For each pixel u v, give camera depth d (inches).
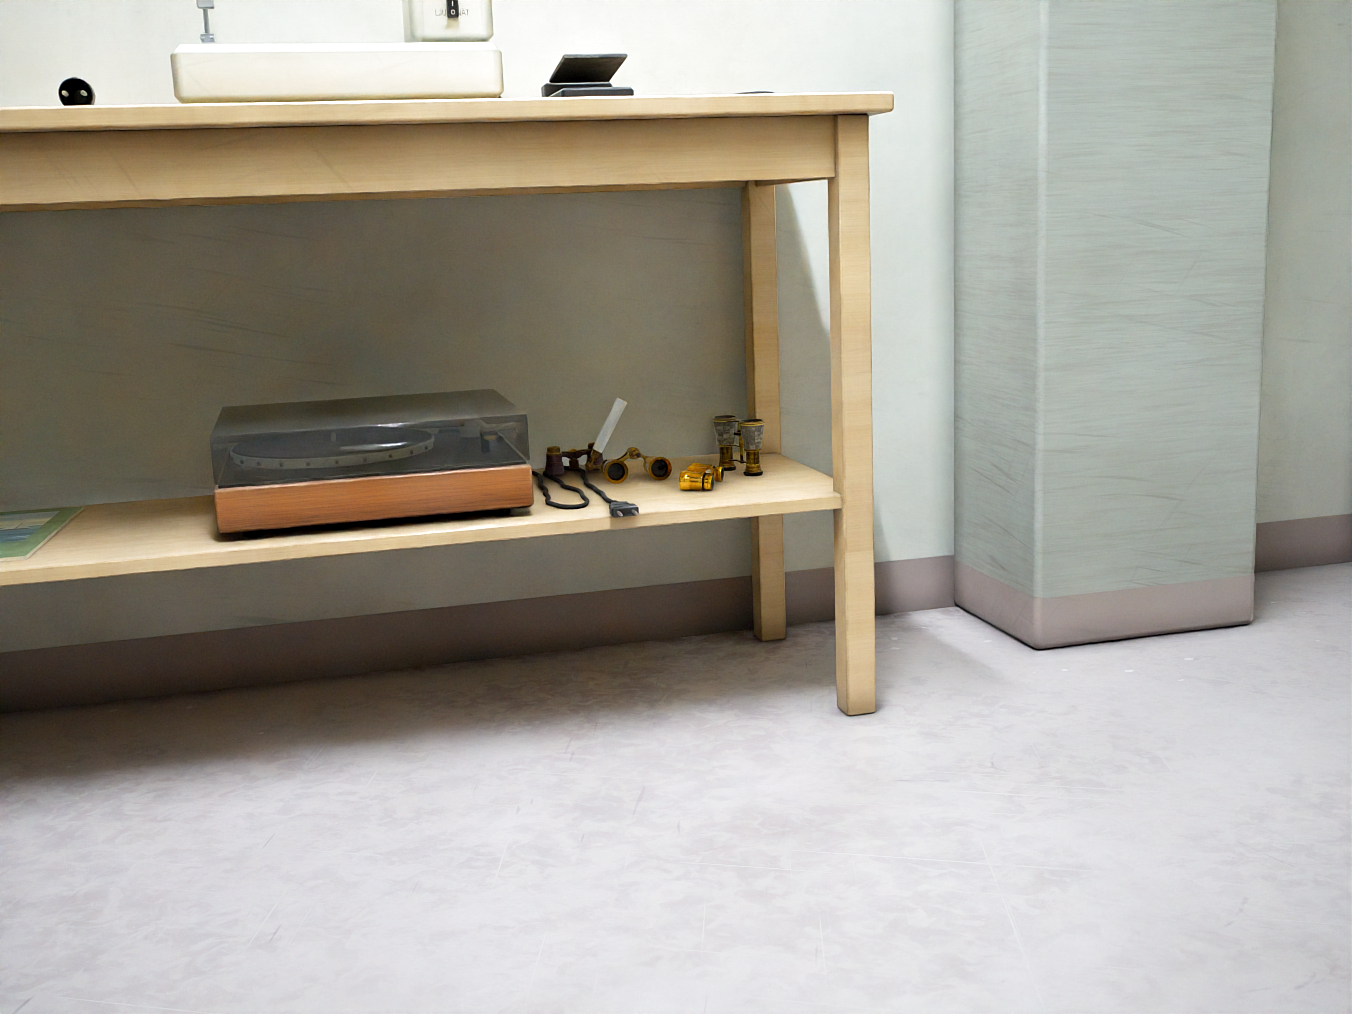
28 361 78.02
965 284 89.40
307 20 78.47
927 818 62.12
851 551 73.34
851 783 66.27
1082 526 83.97
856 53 86.65
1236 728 71.24
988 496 88.88
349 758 71.95
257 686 84.08
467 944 52.75
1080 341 81.74
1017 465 84.85
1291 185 95.88
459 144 65.17
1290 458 99.77
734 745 71.63
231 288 79.99
